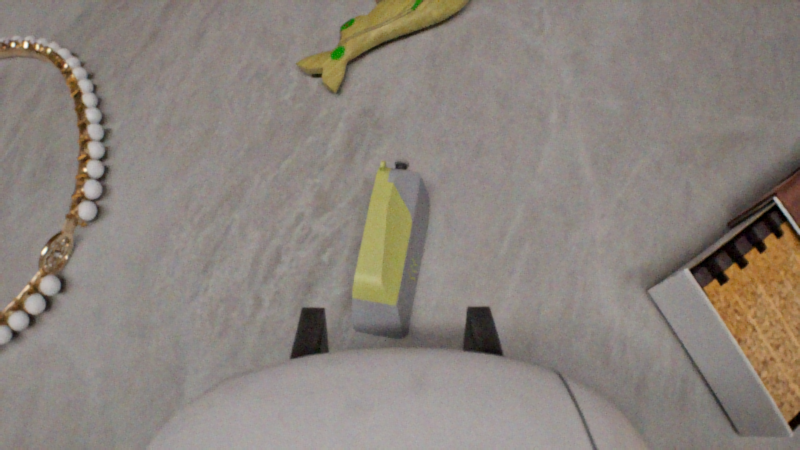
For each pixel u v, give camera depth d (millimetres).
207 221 164
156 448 54
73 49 191
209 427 52
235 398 55
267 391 55
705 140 177
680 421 141
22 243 160
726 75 189
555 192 169
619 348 150
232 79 184
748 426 131
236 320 152
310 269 158
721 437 139
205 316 152
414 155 173
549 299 155
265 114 179
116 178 169
